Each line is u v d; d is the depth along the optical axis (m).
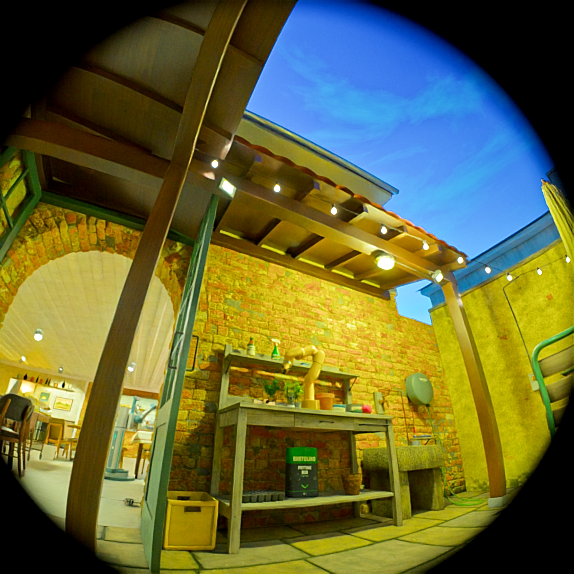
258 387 2.469
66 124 1.918
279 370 2.631
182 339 1.510
